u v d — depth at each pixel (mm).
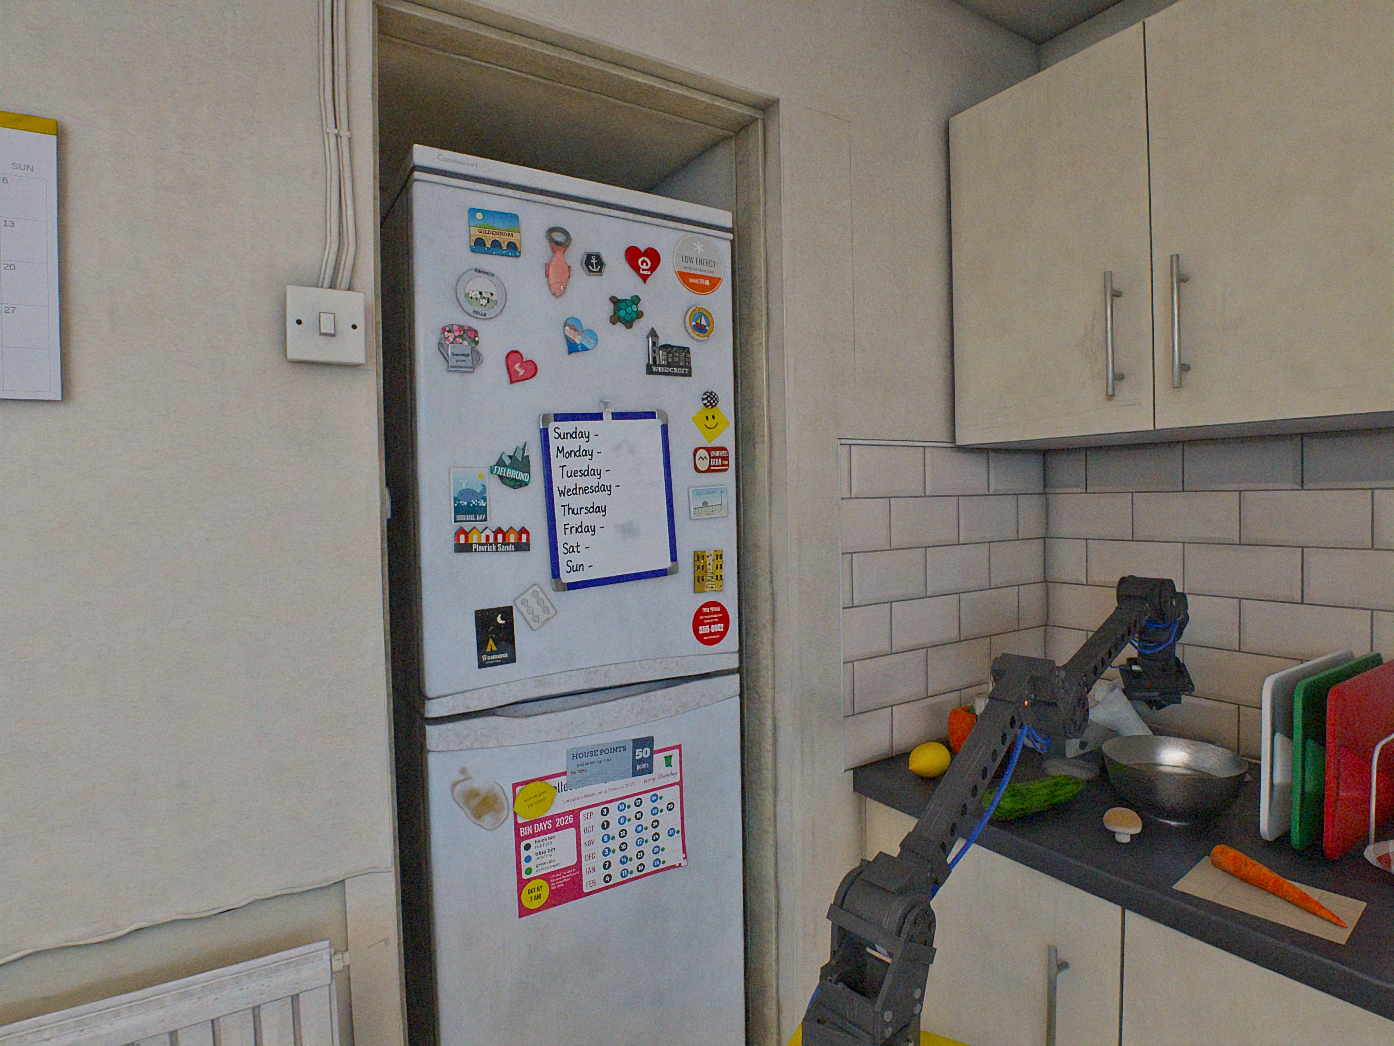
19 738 761
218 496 857
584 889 1192
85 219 785
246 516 872
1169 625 1257
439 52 1106
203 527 849
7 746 755
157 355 824
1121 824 1056
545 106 1296
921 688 1490
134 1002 739
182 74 830
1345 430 1237
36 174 753
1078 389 1292
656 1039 1264
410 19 1020
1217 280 1101
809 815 1334
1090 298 1268
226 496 861
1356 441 1221
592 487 1188
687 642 1291
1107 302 1204
